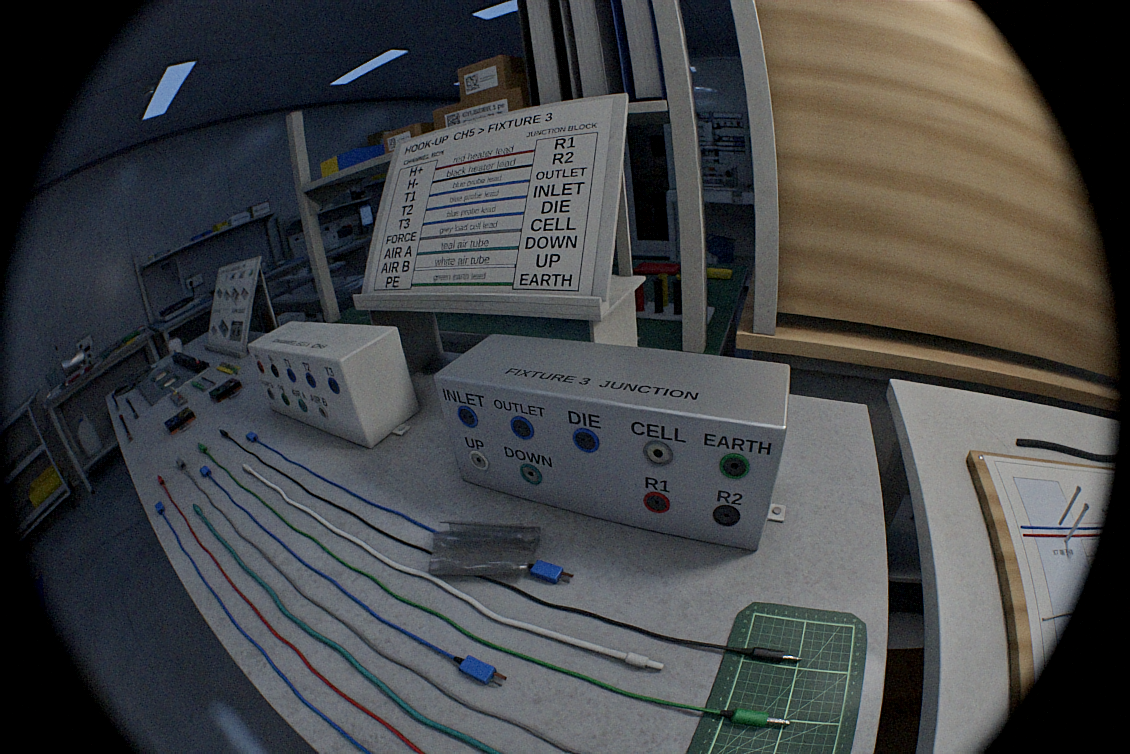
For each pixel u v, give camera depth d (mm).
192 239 2707
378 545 458
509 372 465
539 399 425
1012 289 444
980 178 404
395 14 1987
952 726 126
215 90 1970
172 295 2743
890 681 481
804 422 564
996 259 446
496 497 519
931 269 534
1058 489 229
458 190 645
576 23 599
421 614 372
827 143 540
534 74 705
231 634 324
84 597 970
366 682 299
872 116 474
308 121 3613
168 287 2689
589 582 394
